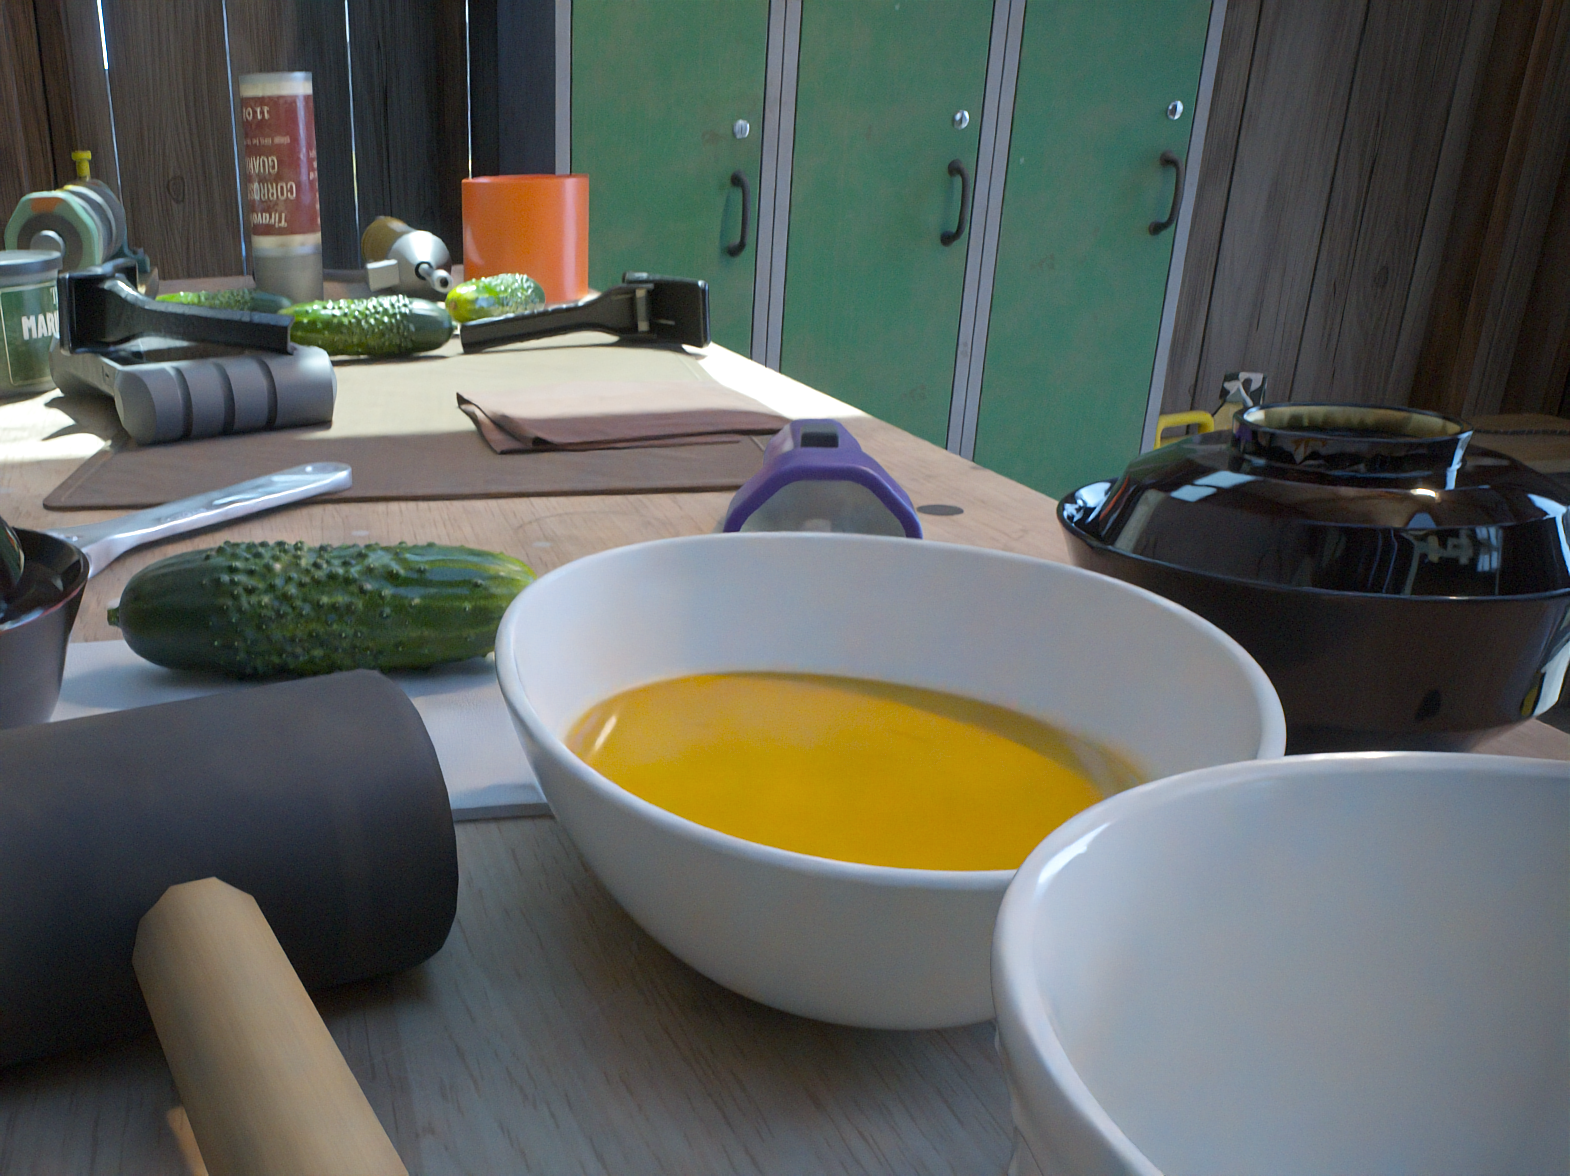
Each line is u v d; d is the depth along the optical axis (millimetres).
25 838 238
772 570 358
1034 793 290
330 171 2366
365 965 268
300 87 1283
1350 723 318
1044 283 2025
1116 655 310
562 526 599
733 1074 255
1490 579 305
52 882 237
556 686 331
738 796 293
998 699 332
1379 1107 205
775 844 274
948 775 299
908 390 2064
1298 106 2500
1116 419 2116
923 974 223
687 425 744
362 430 787
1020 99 1925
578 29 1831
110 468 723
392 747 260
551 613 336
